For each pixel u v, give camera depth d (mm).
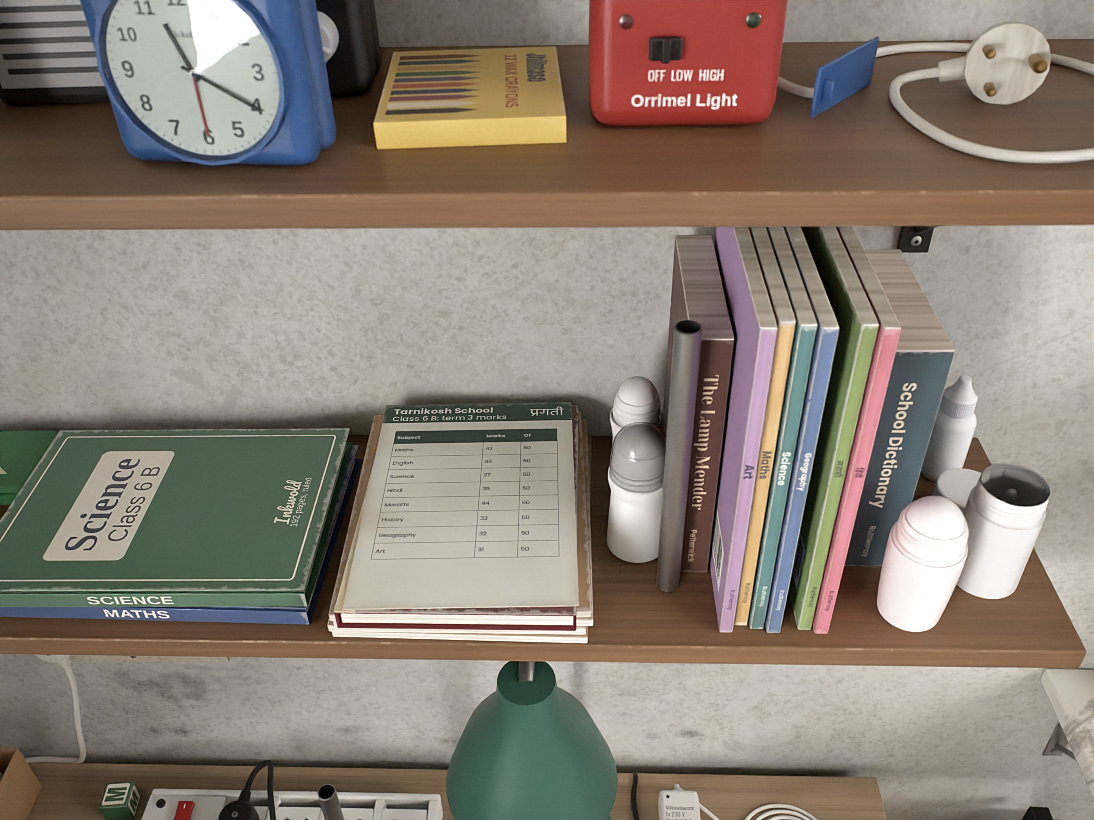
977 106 509
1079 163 449
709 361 568
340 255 709
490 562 630
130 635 645
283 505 696
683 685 1006
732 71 469
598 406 786
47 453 749
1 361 778
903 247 684
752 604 628
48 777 1082
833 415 546
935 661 627
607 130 494
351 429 810
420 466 707
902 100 504
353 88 534
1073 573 885
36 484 720
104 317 749
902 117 499
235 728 1081
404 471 703
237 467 731
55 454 748
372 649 639
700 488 629
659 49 459
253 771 1022
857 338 498
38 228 456
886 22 596
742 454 544
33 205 448
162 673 1024
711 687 1007
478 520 661
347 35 516
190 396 794
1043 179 436
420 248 703
